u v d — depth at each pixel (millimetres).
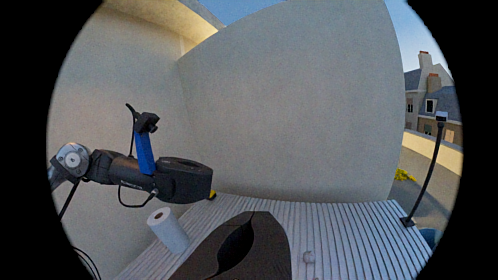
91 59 291
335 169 711
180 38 916
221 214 664
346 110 583
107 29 310
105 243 316
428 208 576
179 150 968
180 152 977
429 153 1216
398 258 179
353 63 483
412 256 147
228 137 965
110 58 403
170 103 893
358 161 634
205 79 873
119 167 149
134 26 478
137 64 591
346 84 538
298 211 586
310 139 720
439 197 551
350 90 540
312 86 617
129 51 510
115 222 418
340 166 692
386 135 516
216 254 53
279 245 57
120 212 466
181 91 998
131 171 156
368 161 605
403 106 422
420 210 635
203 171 215
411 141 1772
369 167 611
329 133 662
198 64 852
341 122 614
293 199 916
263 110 779
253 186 1035
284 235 66
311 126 693
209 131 1028
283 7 499
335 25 441
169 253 403
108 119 459
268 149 859
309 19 481
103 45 331
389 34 322
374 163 591
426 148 1302
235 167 1043
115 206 447
